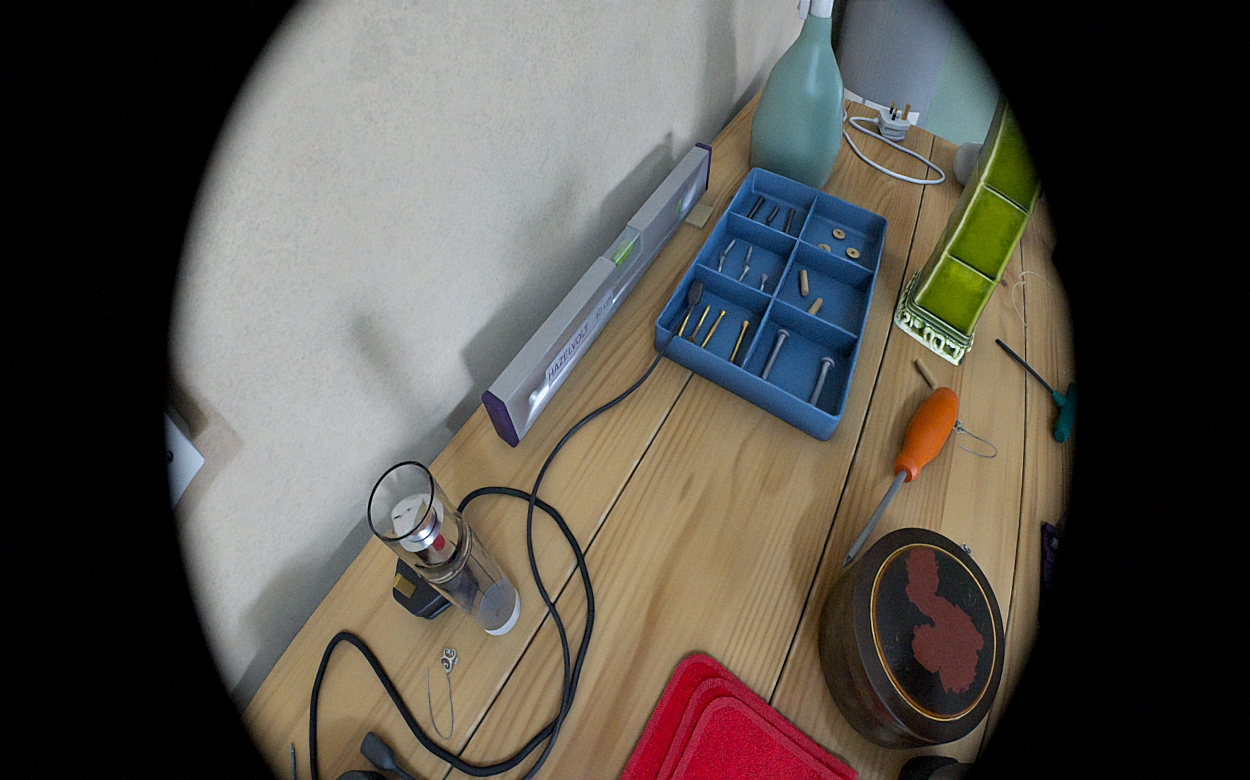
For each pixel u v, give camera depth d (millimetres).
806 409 344
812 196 505
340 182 235
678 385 396
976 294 353
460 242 335
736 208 514
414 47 239
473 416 388
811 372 393
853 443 356
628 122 469
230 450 228
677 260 487
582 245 485
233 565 250
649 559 315
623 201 526
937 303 385
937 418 328
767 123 512
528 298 437
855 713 235
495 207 352
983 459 340
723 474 348
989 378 384
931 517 318
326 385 277
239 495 242
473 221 338
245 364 222
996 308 433
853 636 225
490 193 342
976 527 310
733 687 262
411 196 281
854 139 629
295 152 205
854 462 348
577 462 359
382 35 219
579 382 403
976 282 348
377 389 317
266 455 252
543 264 437
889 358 402
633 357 416
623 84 434
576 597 303
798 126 488
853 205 481
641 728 259
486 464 362
